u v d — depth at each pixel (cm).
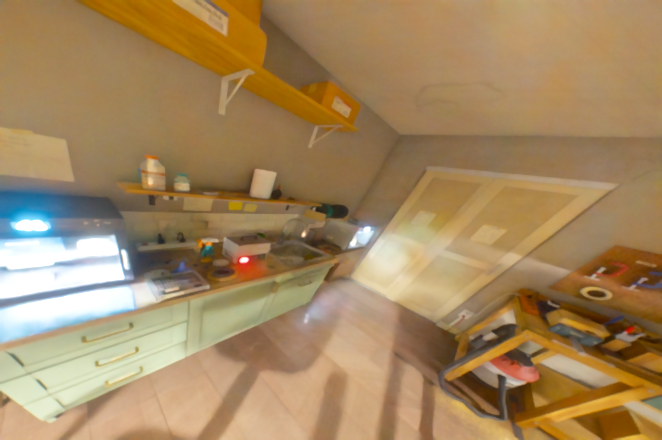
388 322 174.2
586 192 117.2
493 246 149.8
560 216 125.3
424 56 76.1
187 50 61.6
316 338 140.2
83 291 64.1
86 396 75.6
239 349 119.9
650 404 77.8
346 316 170.9
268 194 111.1
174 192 76.6
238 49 59.0
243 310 108.0
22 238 47.8
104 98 61.8
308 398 100.6
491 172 141.2
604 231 114.5
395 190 185.5
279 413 91.8
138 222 90.4
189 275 84.2
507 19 55.8
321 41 79.2
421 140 164.3
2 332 46.8
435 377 127.9
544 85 78.7
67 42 52.1
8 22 46.1
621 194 108.6
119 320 61.7
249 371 108.1
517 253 141.4
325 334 145.6
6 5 44.8
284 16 70.5
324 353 129.2
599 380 126.8
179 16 48.2
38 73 52.4
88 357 63.7
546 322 106.5
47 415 69.0
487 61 72.3
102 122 64.7
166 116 73.2
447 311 178.5
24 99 53.6
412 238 190.1
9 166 59.0
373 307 192.5
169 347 88.0
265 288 107.1
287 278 114.6
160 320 73.5
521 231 138.5
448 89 94.1
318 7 64.1
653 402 77.3
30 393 59.1
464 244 161.2
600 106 84.5
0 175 59.2
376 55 80.9
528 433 105.1
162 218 95.6
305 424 89.6
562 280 126.9
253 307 112.9
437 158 159.6
